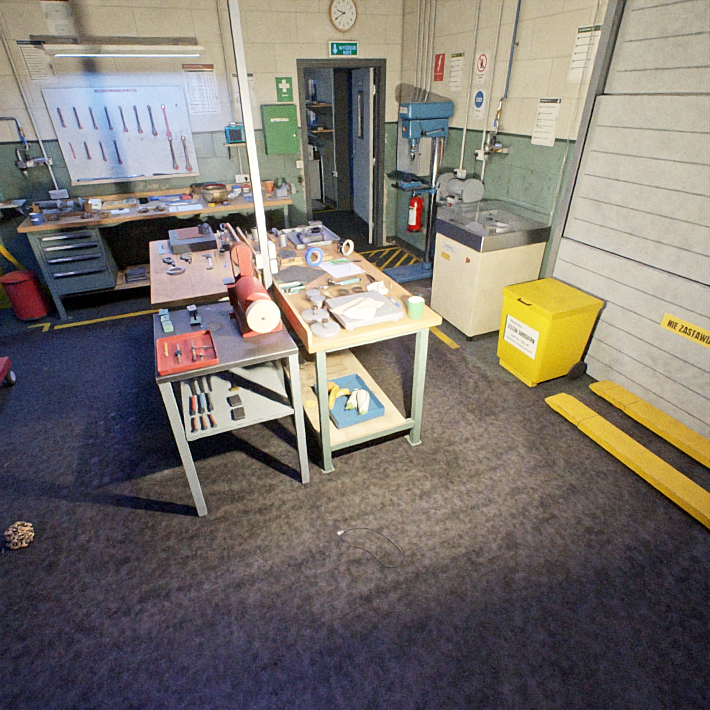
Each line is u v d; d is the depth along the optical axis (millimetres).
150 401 3048
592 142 2840
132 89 4096
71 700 1556
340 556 2005
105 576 1950
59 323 4125
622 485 2321
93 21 3791
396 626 1740
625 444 2464
